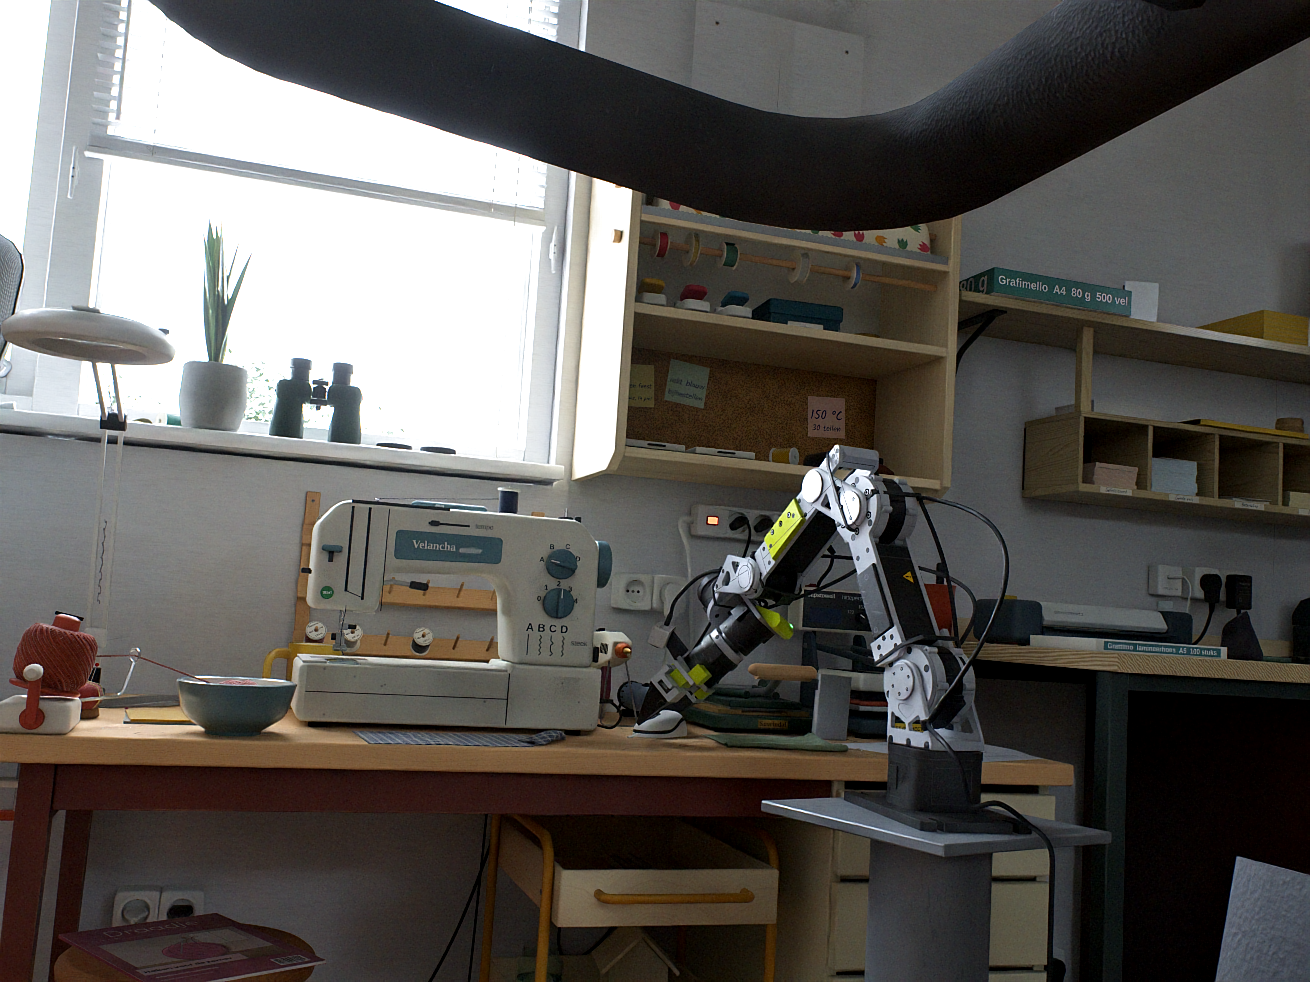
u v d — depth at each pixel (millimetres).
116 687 1919
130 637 1931
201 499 1979
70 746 1343
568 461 2175
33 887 1352
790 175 334
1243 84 2721
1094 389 2539
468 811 1512
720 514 2216
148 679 1935
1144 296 2421
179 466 1972
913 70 2458
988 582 2426
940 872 1314
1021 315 2286
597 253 2140
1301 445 2477
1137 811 2282
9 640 1878
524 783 1536
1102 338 2418
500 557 1701
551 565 1708
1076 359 2343
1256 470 2505
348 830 2012
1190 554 2584
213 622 1971
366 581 1643
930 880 1315
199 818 1943
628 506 2204
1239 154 2704
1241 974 154
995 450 2453
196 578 1967
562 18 2286
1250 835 2031
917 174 311
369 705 1600
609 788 1569
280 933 1649
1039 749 2434
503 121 320
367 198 2122
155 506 1956
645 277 2231
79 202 2001
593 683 1696
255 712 1420
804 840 1728
